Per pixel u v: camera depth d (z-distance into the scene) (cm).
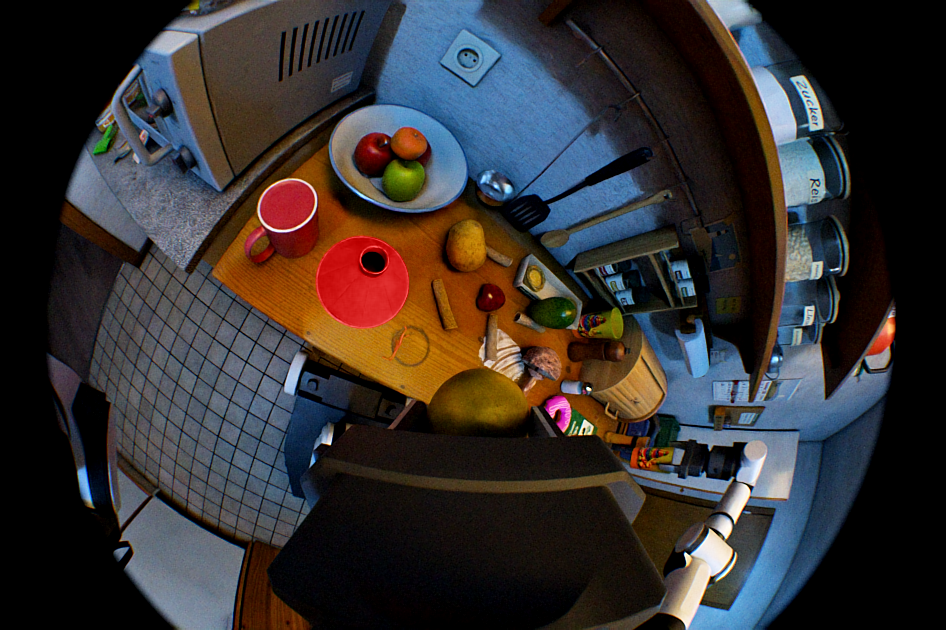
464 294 46.1
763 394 55.9
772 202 9.5
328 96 25.6
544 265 54.4
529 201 44.4
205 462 60.0
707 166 22.4
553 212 49.9
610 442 74.2
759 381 29.6
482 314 47.9
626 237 45.7
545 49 19.9
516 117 33.2
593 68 19.8
